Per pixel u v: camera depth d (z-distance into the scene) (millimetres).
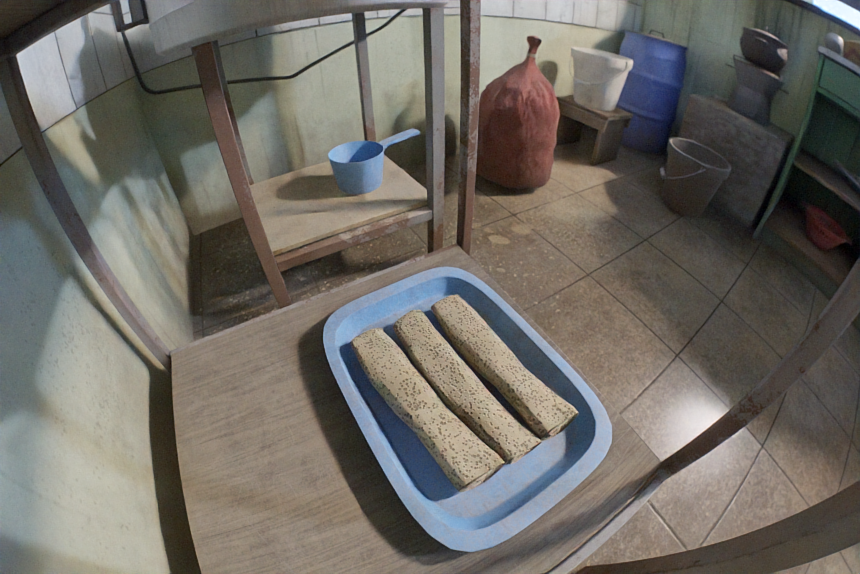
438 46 554
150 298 585
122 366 393
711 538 339
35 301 236
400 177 902
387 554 264
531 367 417
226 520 280
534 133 1017
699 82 1305
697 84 1323
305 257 708
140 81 661
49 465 170
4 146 193
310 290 881
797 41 665
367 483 322
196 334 776
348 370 416
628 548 380
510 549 259
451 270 525
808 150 842
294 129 1082
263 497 306
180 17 343
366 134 1022
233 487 311
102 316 382
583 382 368
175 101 827
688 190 1011
